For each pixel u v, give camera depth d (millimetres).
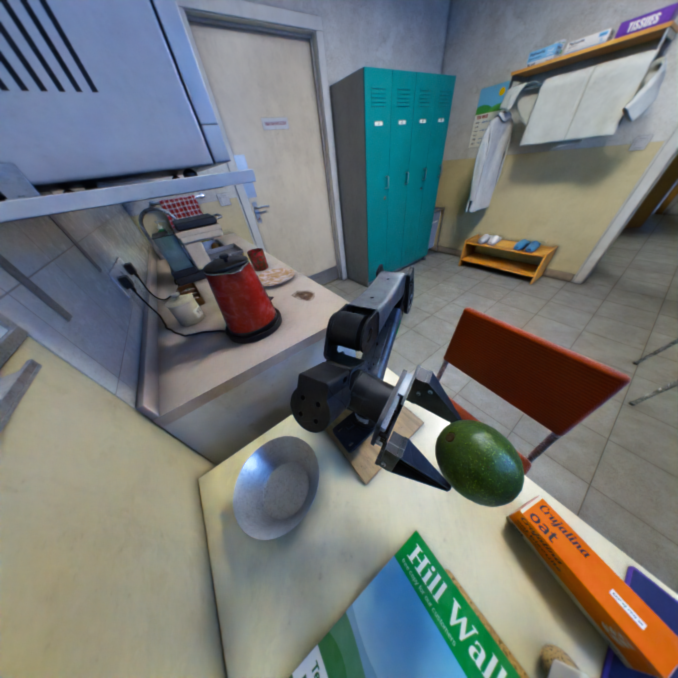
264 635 323
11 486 199
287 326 673
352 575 360
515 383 649
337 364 295
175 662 251
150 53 274
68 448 266
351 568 366
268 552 393
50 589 188
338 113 1846
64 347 340
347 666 291
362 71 1522
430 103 1952
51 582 191
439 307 2179
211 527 430
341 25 1659
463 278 2593
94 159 287
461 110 2363
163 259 1434
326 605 338
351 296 2547
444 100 2028
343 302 750
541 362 577
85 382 346
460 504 416
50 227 483
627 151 1677
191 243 968
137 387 475
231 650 316
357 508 428
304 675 290
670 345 1269
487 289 2344
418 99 1862
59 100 253
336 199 2302
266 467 485
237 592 359
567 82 1580
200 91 314
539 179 2126
